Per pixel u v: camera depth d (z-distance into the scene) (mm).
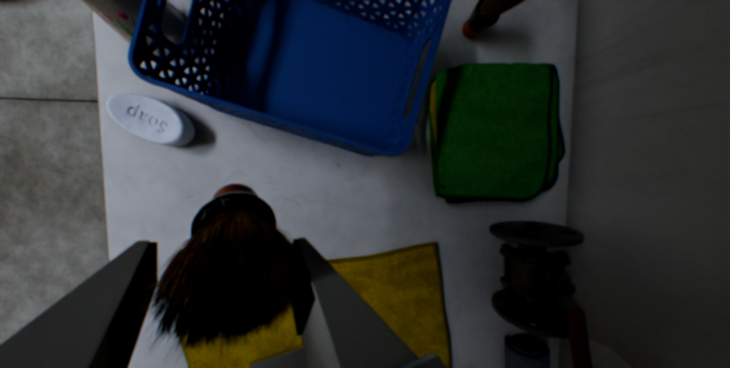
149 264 72
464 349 388
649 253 298
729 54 237
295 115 323
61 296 1080
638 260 309
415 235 364
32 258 1056
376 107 337
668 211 281
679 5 271
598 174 354
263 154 326
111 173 303
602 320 350
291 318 342
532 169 335
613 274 336
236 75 310
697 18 258
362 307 81
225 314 71
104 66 295
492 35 361
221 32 301
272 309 82
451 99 313
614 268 335
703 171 254
